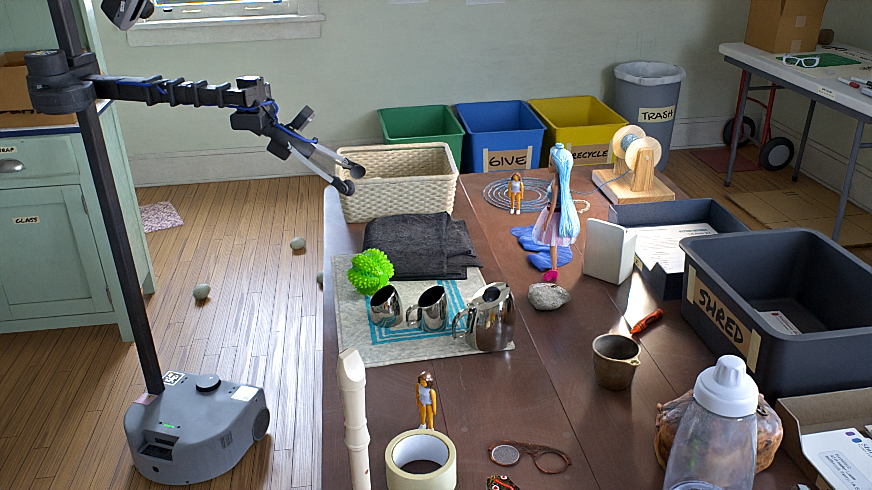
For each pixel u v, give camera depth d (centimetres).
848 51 340.4
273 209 373.3
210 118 396.5
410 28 389.1
